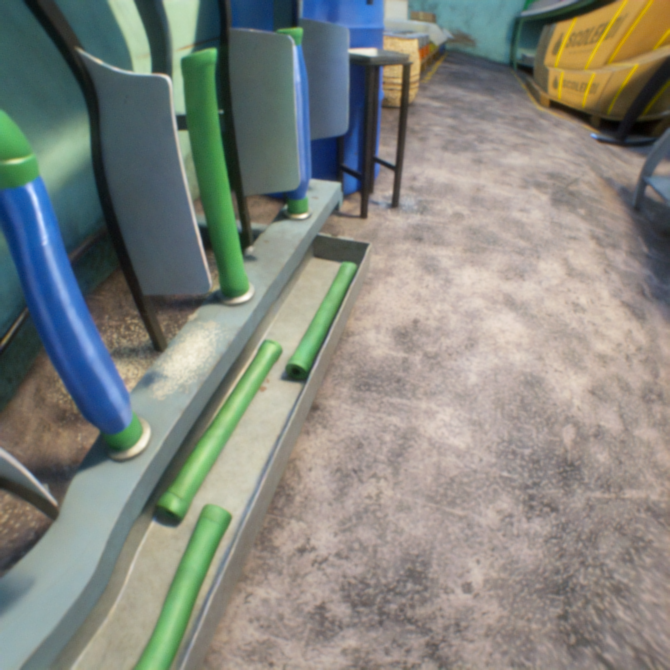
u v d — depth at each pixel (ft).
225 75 1.931
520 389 2.812
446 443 2.512
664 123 8.629
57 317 1.070
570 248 4.141
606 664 1.597
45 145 2.494
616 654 1.621
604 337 3.181
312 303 3.302
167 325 3.289
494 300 3.511
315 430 2.578
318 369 2.579
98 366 1.266
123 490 1.459
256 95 1.999
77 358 1.184
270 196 4.925
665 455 2.309
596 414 2.641
